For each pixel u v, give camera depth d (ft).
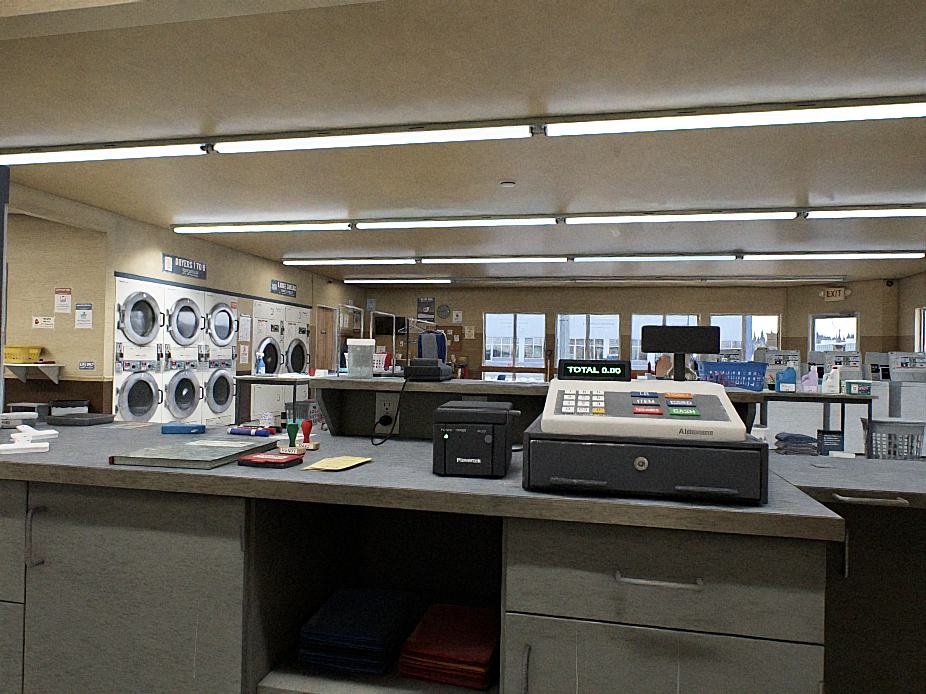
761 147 14.190
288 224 23.326
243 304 30.892
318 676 4.029
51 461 4.099
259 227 23.591
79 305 22.384
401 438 5.532
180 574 3.893
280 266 34.495
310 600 4.644
